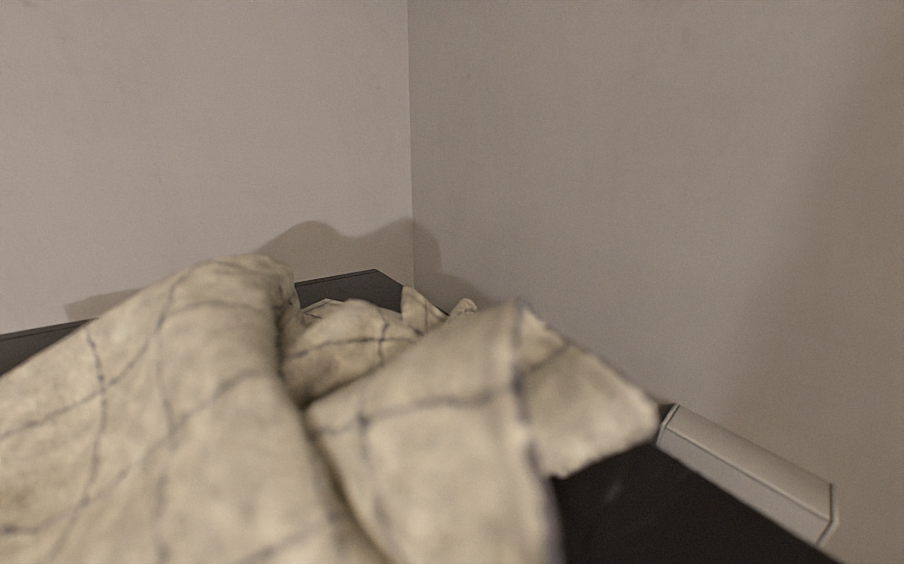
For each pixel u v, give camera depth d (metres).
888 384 0.155
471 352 0.075
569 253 0.284
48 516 0.094
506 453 0.063
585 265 0.274
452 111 0.373
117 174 0.279
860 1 0.141
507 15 0.288
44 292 0.270
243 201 0.345
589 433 0.081
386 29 0.395
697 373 0.221
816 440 0.180
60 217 0.264
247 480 0.073
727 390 0.209
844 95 0.149
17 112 0.237
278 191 0.365
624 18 0.215
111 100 0.265
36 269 0.263
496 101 0.317
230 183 0.334
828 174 0.158
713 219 0.197
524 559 0.060
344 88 0.381
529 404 0.091
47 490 0.099
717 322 0.206
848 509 0.175
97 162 0.269
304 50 0.344
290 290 0.175
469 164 0.368
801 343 0.177
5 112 0.233
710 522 0.110
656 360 0.242
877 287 0.152
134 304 0.124
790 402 0.185
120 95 0.267
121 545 0.074
